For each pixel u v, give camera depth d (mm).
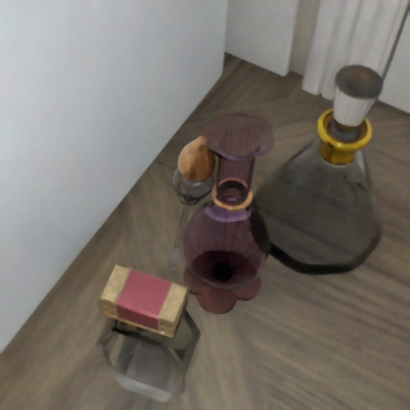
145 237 584
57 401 500
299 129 660
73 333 532
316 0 621
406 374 521
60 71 388
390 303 555
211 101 678
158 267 568
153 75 508
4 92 348
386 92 661
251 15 658
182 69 555
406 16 607
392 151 648
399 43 609
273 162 636
